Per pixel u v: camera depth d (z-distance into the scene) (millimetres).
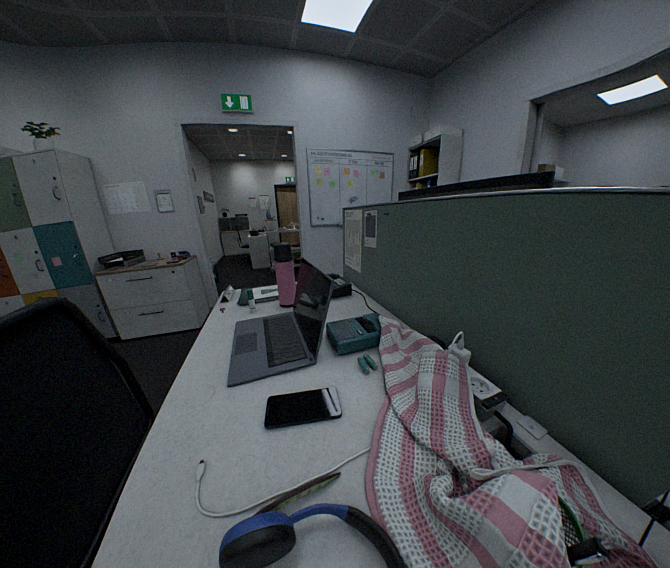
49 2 1009
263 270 4483
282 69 1922
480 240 399
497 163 1867
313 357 526
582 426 258
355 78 2145
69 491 290
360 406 394
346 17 1514
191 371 498
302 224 2509
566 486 206
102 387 440
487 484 187
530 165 1694
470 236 420
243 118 1966
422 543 200
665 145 2126
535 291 315
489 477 232
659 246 171
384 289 799
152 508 234
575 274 259
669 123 2061
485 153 1959
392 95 2320
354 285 1091
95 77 1461
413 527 217
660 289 174
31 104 1348
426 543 200
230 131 3794
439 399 341
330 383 454
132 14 1193
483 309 413
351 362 517
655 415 180
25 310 302
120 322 1837
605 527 161
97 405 413
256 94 1935
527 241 317
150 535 206
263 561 179
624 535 158
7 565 202
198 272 2268
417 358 479
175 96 1734
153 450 310
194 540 208
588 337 250
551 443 289
